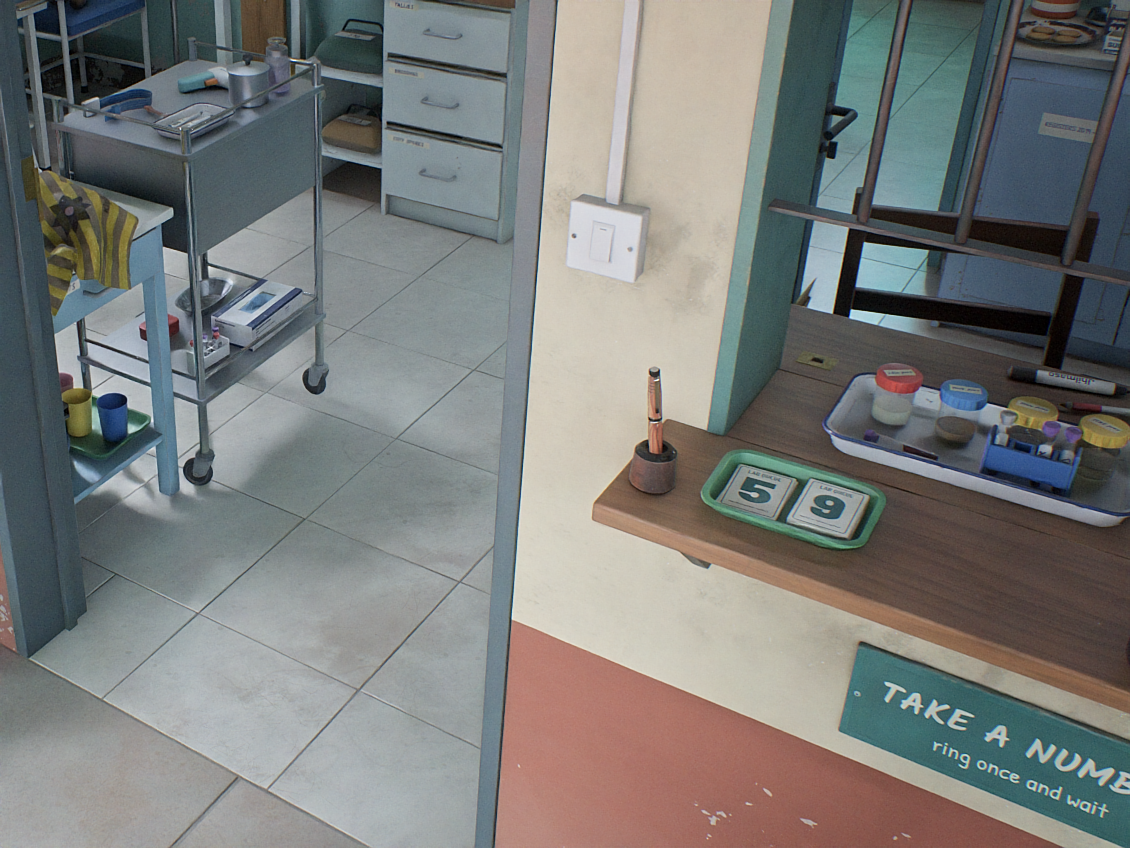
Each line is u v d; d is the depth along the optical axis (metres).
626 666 1.894
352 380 3.779
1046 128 3.449
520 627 1.987
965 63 5.622
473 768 2.570
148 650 2.897
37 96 5.023
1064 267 1.359
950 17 6.131
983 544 1.450
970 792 1.644
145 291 3.106
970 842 1.672
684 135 1.526
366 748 2.627
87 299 2.883
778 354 1.746
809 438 1.633
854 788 1.744
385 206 4.668
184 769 2.609
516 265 1.729
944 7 6.256
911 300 2.634
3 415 2.624
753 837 1.880
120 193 3.105
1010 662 1.320
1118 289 3.502
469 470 3.385
